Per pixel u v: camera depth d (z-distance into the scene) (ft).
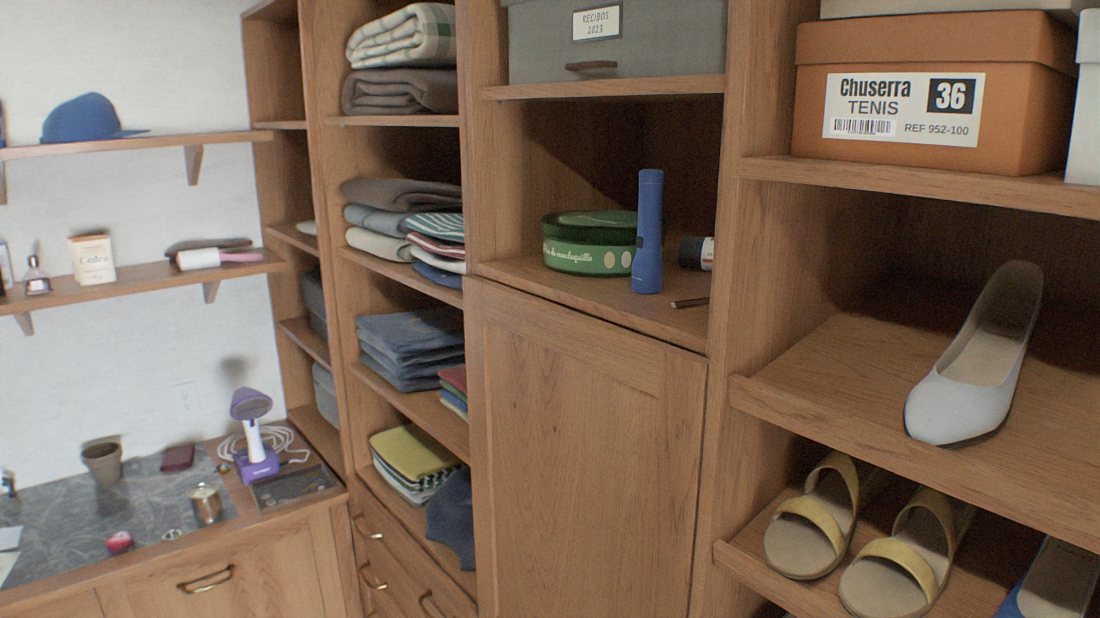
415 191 4.306
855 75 1.684
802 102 1.823
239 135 5.255
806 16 1.919
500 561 3.588
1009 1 1.362
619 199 3.810
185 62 5.575
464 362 4.875
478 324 3.234
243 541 5.117
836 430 1.796
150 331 5.896
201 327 6.203
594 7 2.466
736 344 2.063
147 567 4.580
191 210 5.910
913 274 2.664
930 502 2.012
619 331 2.427
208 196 5.983
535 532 3.221
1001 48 1.383
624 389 2.483
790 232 2.124
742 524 2.373
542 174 3.398
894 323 2.324
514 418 3.176
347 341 5.206
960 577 1.986
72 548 4.629
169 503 5.318
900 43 1.565
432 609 4.534
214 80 5.775
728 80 1.910
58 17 4.825
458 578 4.207
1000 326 1.984
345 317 5.149
